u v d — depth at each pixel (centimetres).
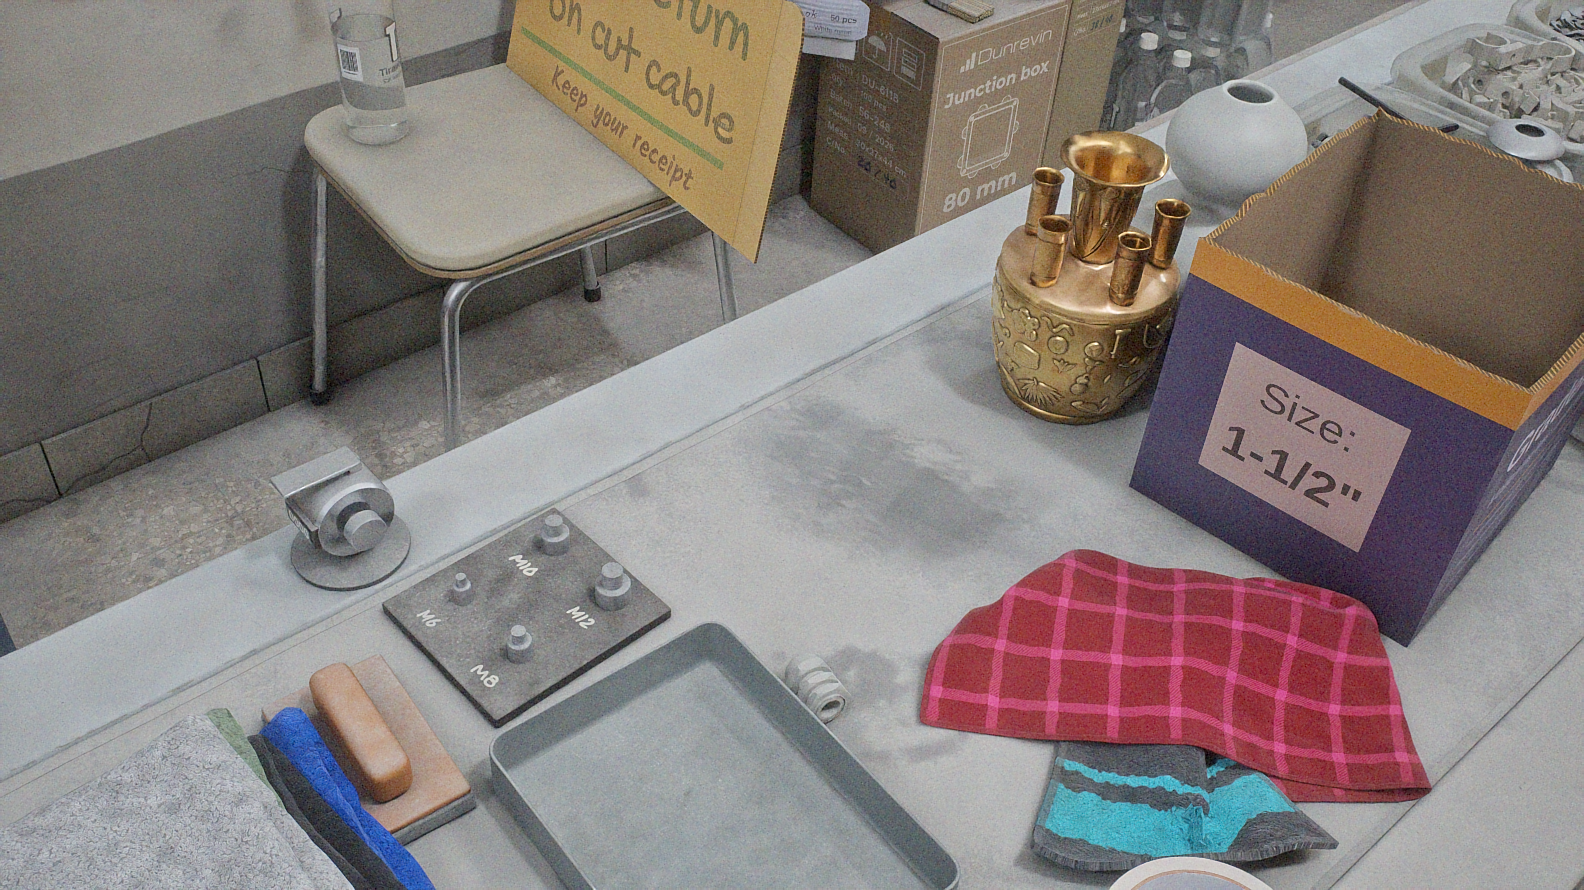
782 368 100.0
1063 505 92.1
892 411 98.1
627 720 77.4
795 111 257.5
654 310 239.4
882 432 96.4
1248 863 73.1
